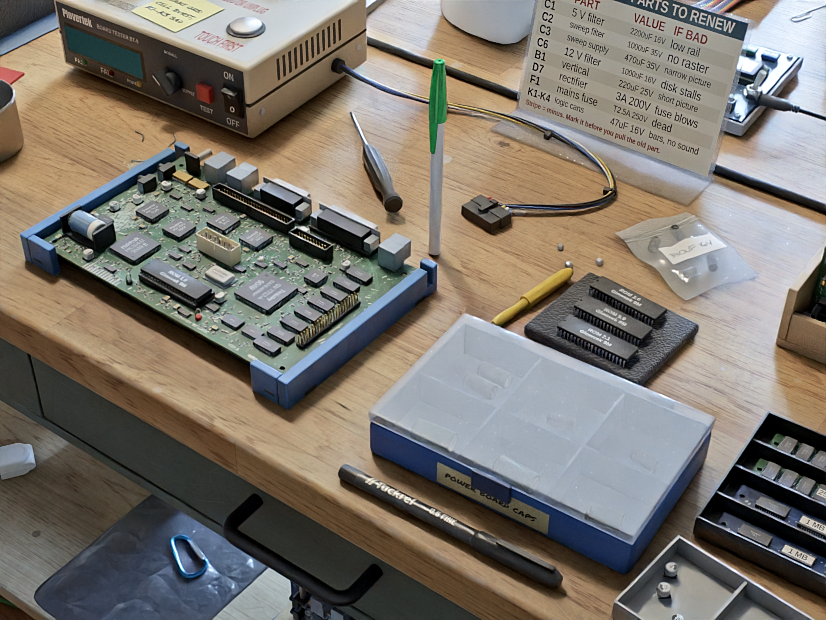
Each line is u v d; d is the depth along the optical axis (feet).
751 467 2.476
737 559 2.315
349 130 3.380
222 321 2.711
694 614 2.215
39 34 3.735
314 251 2.883
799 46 3.742
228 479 2.820
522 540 2.342
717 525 2.305
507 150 3.315
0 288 2.871
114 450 3.072
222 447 2.563
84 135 3.347
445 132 3.377
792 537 2.326
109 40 3.421
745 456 2.484
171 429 2.648
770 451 2.466
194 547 4.487
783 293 2.887
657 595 2.245
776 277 2.930
